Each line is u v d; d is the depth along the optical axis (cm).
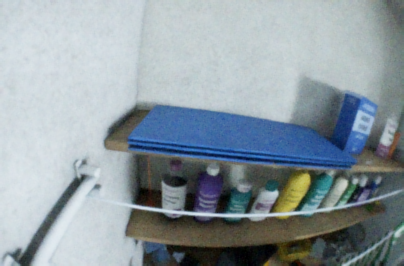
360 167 35.0
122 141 30.2
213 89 48.2
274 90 48.2
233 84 47.6
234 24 39.5
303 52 42.2
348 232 83.3
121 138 31.3
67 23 12.4
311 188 52.6
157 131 30.6
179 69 45.4
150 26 39.2
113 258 33.4
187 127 34.4
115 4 21.2
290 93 48.5
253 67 45.2
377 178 55.0
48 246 10.1
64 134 17.6
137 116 43.9
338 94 47.8
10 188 8.1
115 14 22.7
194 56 43.8
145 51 42.6
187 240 45.6
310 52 41.9
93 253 23.9
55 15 9.8
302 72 45.2
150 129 31.0
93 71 22.1
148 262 68.0
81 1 12.8
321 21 36.3
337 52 40.7
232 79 46.9
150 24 39.0
